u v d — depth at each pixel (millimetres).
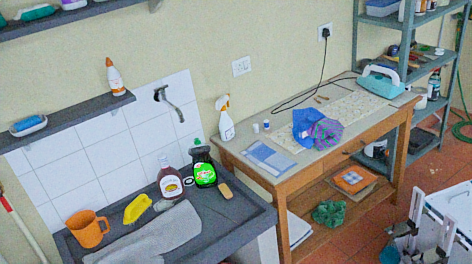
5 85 1315
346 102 2028
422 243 1861
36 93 1383
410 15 1920
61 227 1649
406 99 1977
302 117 1954
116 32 1463
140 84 1607
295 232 2109
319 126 1774
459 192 1837
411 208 1768
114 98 1472
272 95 2087
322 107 2020
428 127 3071
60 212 1618
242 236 1506
